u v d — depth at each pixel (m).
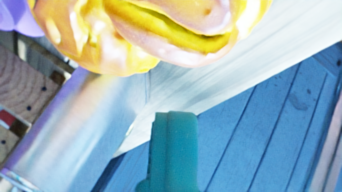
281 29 0.181
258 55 0.206
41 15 0.183
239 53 0.213
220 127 0.944
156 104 0.323
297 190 0.990
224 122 0.953
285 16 0.173
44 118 0.228
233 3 0.134
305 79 1.118
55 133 0.221
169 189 0.071
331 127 0.581
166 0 0.142
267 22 0.182
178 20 0.144
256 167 0.956
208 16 0.139
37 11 0.182
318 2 0.157
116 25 0.162
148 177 0.075
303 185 0.560
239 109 0.983
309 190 0.528
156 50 0.163
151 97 0.317
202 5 0.138
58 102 0.233
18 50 0.384
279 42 0.189
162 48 0.161
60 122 0.224
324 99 1.131
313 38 0.175
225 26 0.141
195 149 0.081
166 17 0.166
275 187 0.962
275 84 1.062
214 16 0.138
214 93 0.262
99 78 0.242
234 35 0.154
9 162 0.214
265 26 0.185
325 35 0.170
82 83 0.239
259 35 0.192
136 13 0.158
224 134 0.943
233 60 0.221
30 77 0.330
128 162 0.813
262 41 0.195
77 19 0.172
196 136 0.084
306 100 1.095
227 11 0.135
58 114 0.227
